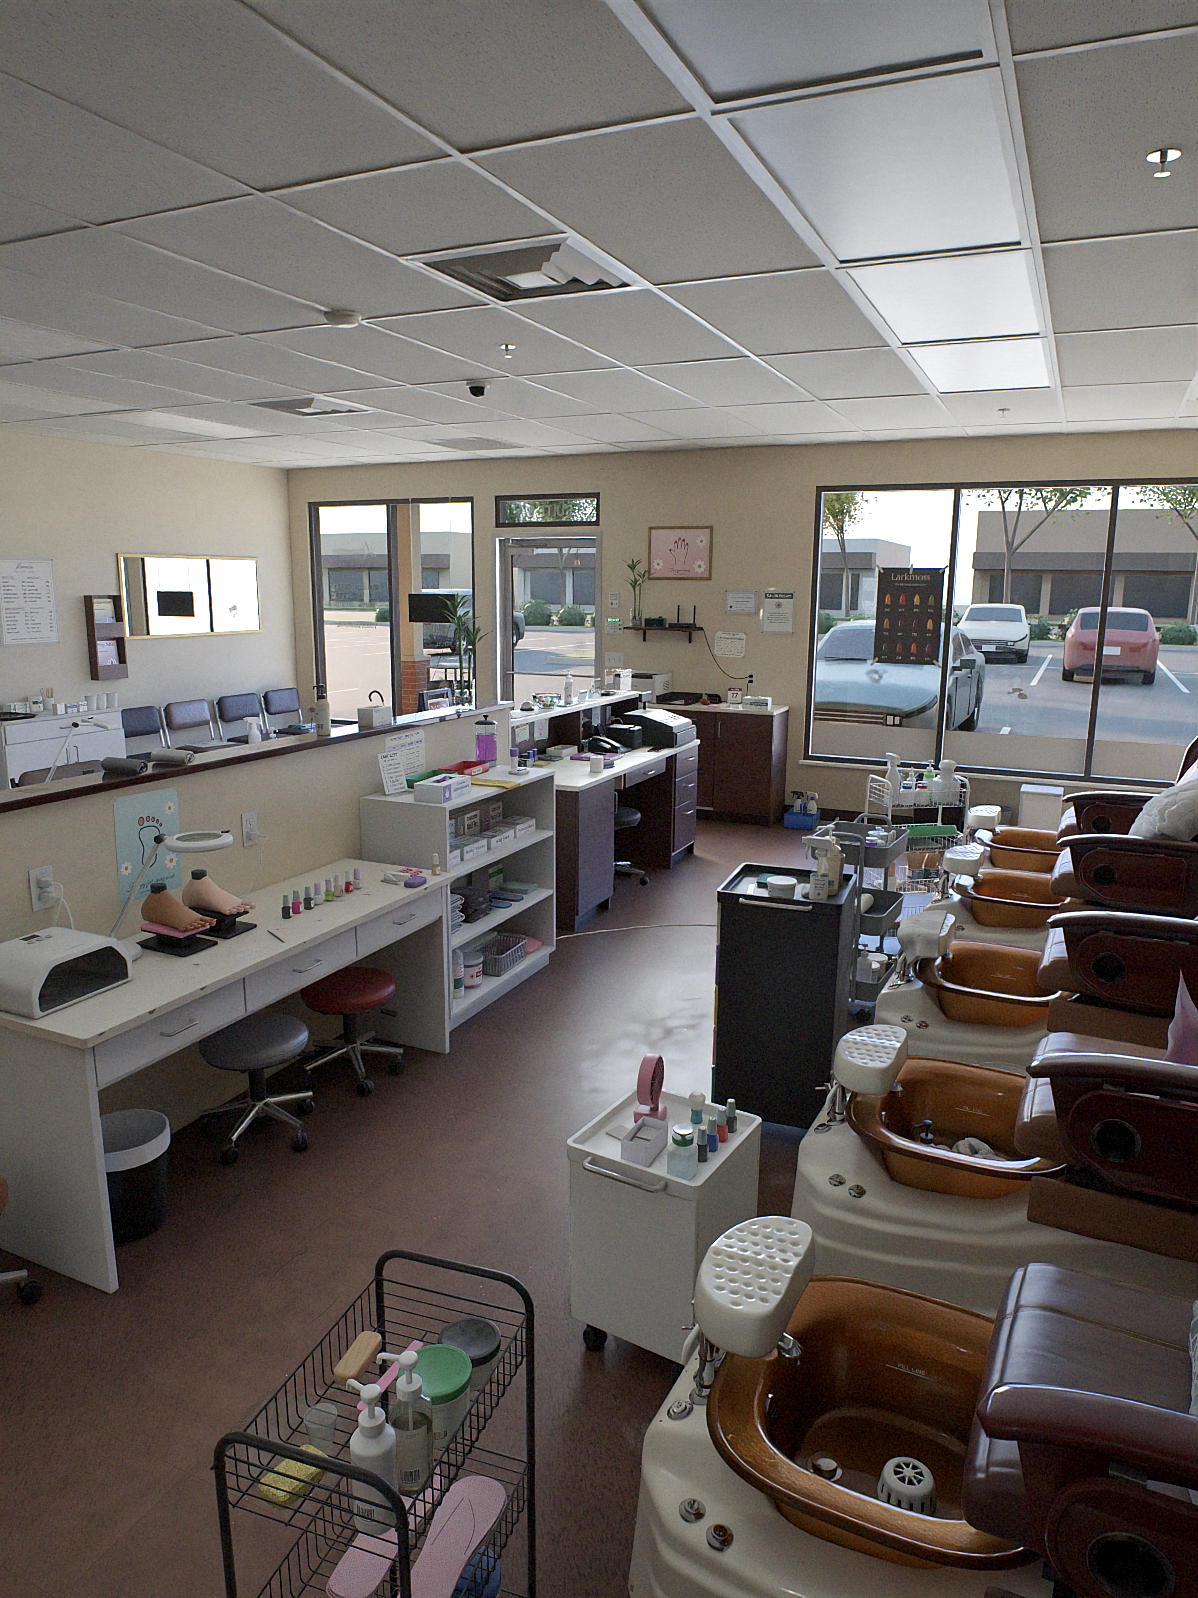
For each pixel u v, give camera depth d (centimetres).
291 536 952.3
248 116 225.3
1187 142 232.3
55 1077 252.1
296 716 983.6
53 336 430.0
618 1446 214.9
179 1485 203.6
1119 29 185.5
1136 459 664.5
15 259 326.6
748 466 768.6
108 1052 252.2
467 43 194.2
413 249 318.1
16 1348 239.7
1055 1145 231.0
